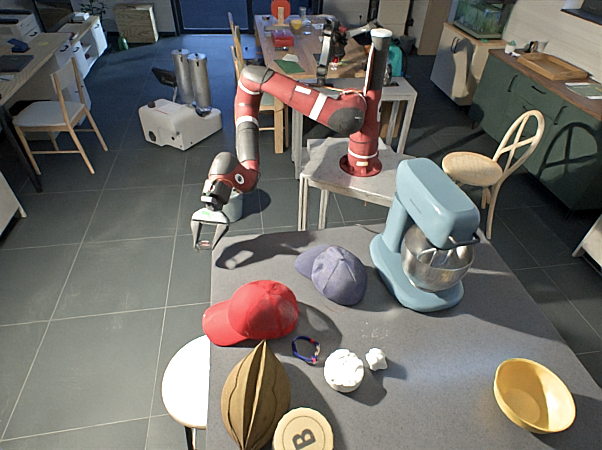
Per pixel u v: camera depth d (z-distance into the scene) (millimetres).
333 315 1125
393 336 1079
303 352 1031
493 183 2519
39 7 3966
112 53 5408
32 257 2461
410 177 1091
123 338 2050
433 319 1128
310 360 996
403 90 2878
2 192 2513
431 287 1092
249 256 1292
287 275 1235
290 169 3355
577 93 2825
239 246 1326
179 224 2753
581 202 2788
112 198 2948
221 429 878
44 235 2616
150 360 1961
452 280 1057
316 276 1161
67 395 1816
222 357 1011
